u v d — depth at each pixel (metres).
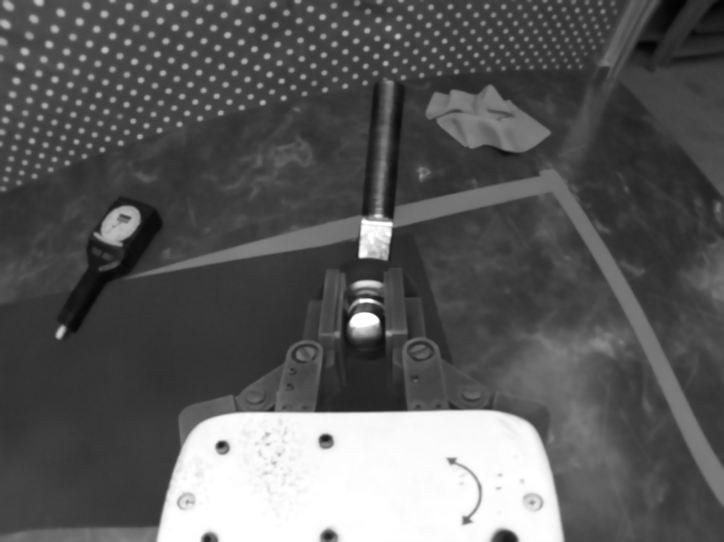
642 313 0.465
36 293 0.470
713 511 0.348
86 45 0.436
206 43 0.506
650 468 0.373
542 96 0.666
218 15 0.476
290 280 0.480
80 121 0.527
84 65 0.458
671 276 0.492
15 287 0.473
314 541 0.083
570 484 0.372
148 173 0.564
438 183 0.555
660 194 0.566
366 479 0.096
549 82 0.691
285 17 0.511
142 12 0.431
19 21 0.382
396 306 0.156
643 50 2.169
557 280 0.486
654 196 0.563
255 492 0.094
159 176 0.561
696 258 0.509
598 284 0.485
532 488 0.091
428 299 0.470
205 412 0.135
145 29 0.453
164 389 0.416
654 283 0.487
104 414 0.399
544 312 0.466
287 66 0.584
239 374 0.427
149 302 0.464
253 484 0.096
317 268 0.487
